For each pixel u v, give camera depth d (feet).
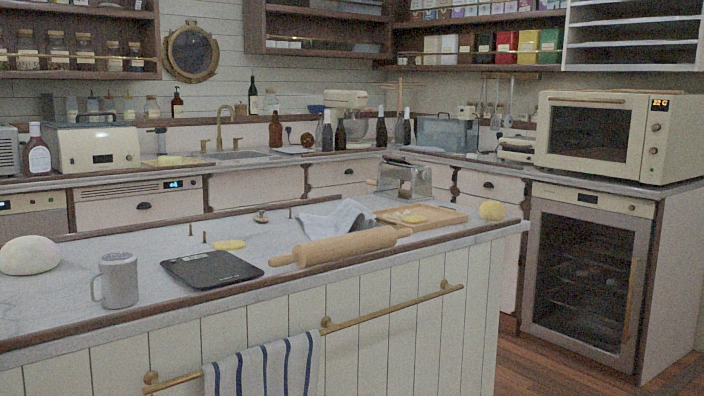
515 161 10.421
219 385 3.674
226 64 11.892
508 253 9.920
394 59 14.356
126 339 3.431
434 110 13.671
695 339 9.671
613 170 8.338
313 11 11.803
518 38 11.146
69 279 4.100
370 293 4.694
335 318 4.492
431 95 13.689
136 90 10.836
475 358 5.827
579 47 9.256
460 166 10.415
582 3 9.038
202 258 4.435
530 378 8.681
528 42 10.811
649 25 8.797
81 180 8.037
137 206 8.701
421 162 11.300
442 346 5.439
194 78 11.365
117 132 8.567
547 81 11.260
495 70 11.229
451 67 12.081
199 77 11.428
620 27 9.205
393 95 14.711
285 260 4.274
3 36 9.051
